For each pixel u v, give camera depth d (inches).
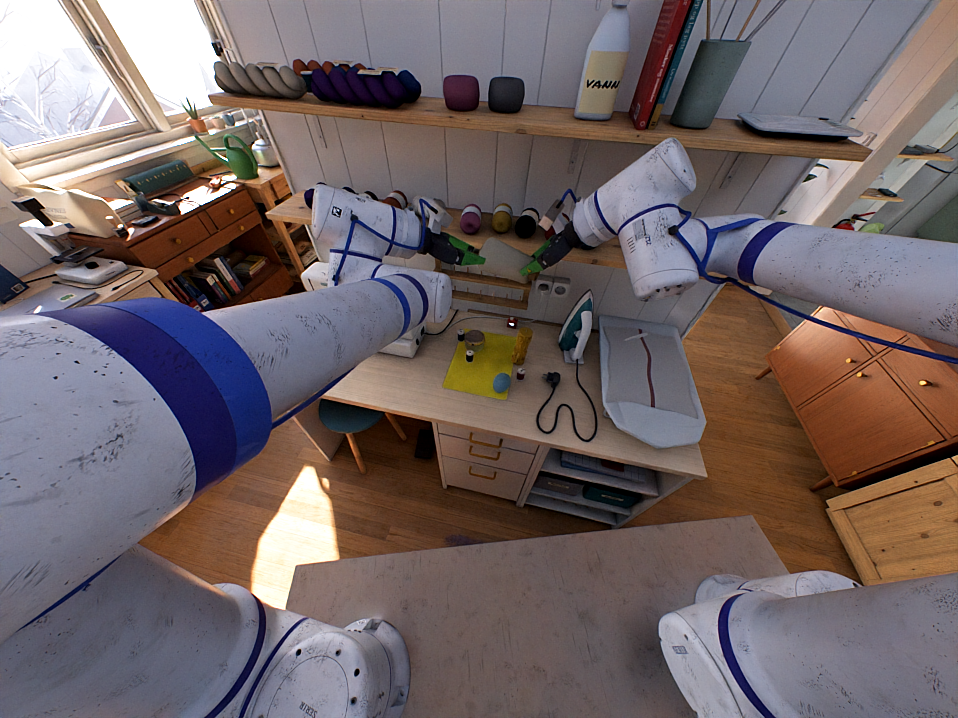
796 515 60.39
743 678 16.90
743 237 19.88
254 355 8.48
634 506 50.26
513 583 29.55
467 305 53.95
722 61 23.25
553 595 29.02
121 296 55.83
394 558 30.63
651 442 34.06
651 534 32.68
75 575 5.11
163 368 6.14
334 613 27.77
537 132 26.83
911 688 10.93
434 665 25.75
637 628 27.65
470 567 30.30
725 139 24.59
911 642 10.95
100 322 6.02
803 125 25.13
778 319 99.83
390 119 28.55
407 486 61.96
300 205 40.93
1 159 52.41
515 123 26.72
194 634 13.88
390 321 15.76
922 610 10.95
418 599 28.56
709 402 77.61
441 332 49.19
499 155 36.13
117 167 65.59
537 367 45.50
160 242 62.60
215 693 15.44
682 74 28.30
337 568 29.98
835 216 88.51
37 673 9.10
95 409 5.12
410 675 25.23
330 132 38.35
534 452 41.66
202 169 81.34
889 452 51.03
